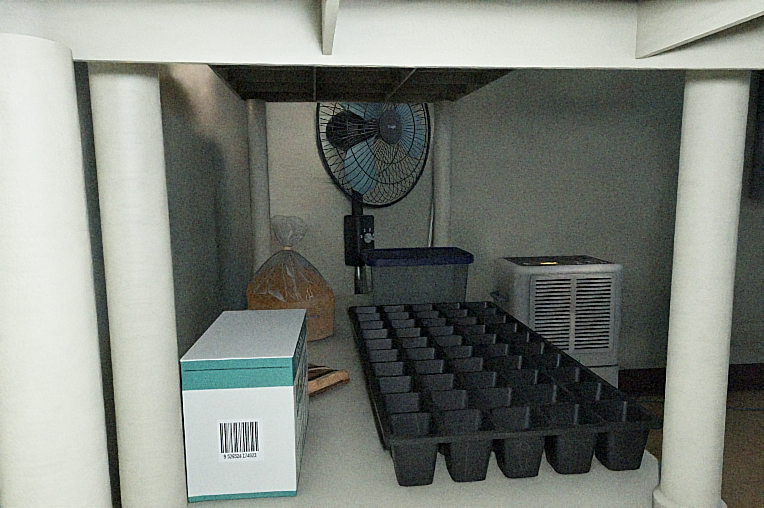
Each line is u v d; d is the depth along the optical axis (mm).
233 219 1461
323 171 1905
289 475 473
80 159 236
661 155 2048
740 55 290
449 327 816
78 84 515
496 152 1971
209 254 1117
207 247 1098
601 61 281
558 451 498
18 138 212
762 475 1593
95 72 338
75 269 231
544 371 625
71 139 228
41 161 217
